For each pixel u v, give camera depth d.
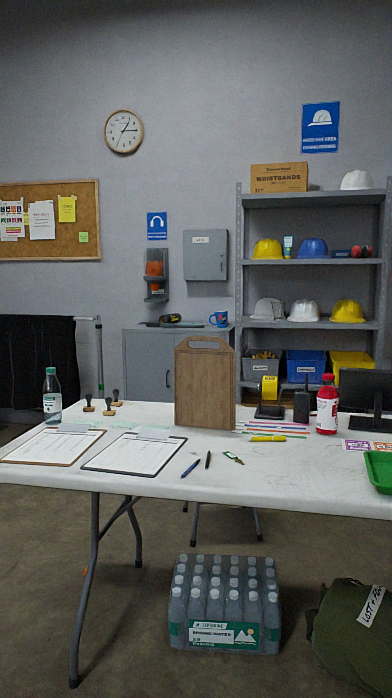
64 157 3.603
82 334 3.811
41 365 3.614
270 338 3.504
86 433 1.625
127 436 1.594
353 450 1.468
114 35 3.381
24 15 3.490
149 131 3.440
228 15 3.206
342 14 3.066
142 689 1.481
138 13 3.323
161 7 3.285
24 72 3.559
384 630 1.476
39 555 2.180
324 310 3.391
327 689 1.477
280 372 3.416
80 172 3.596
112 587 1.957
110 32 3.383
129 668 1.559
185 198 3.465
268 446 1.508
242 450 1.476
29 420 4.043
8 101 3.622
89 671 1.548
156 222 3.537
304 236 3.337
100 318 3.488
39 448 1.491
